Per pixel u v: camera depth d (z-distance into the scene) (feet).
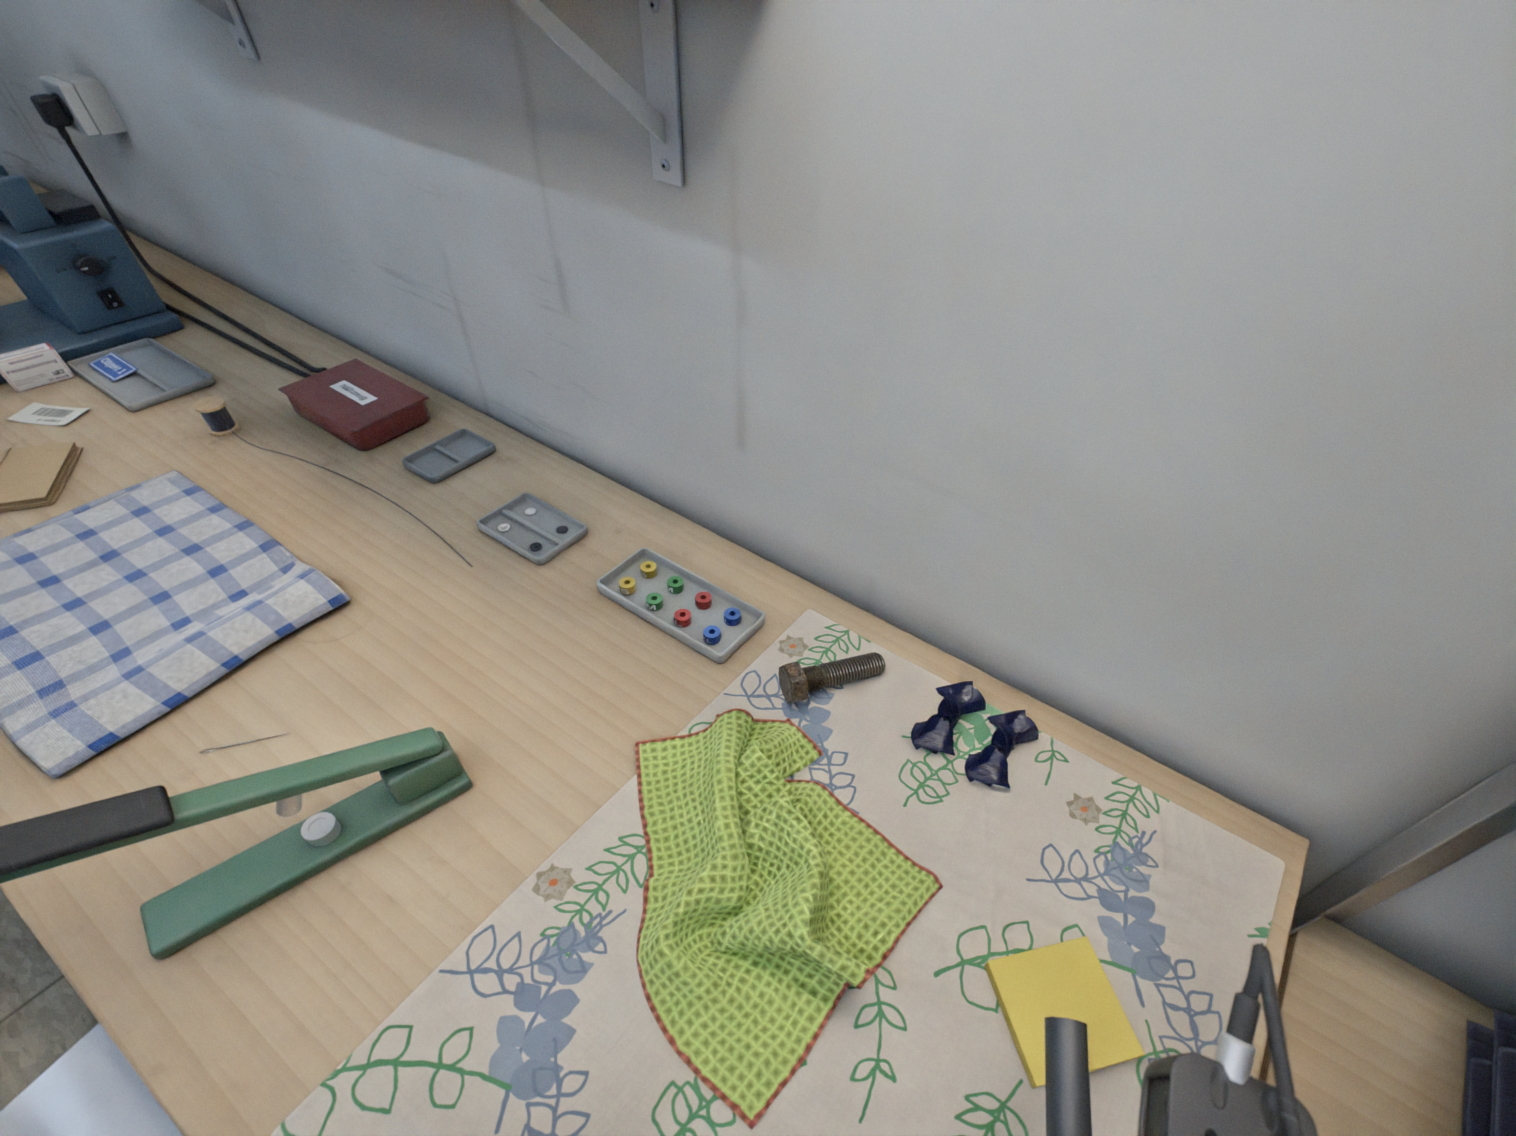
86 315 3.317
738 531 2.692
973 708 2.174
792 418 2.196
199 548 2.480
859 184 1.639
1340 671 1.671
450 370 3.206
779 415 2.219
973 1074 1.539
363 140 2.581
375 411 2.944
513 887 1.766
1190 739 2.049
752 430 2.327
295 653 2.222
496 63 2.027
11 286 3.777
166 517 2.580
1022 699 2.253
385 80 2.328
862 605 2.536
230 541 2.510
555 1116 1.451
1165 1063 0.859
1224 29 1.144
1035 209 1.460
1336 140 1.146
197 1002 1.560
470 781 1.923
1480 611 1.429
